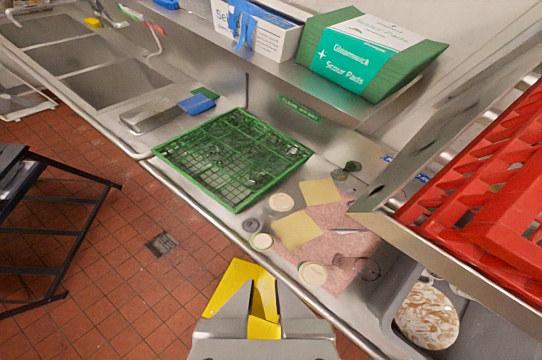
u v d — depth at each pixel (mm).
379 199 188
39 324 1164
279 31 353
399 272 632
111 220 1497
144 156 819
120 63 1153
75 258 1350
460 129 202
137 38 1191
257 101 909
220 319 104
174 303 1276
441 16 357
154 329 1201
